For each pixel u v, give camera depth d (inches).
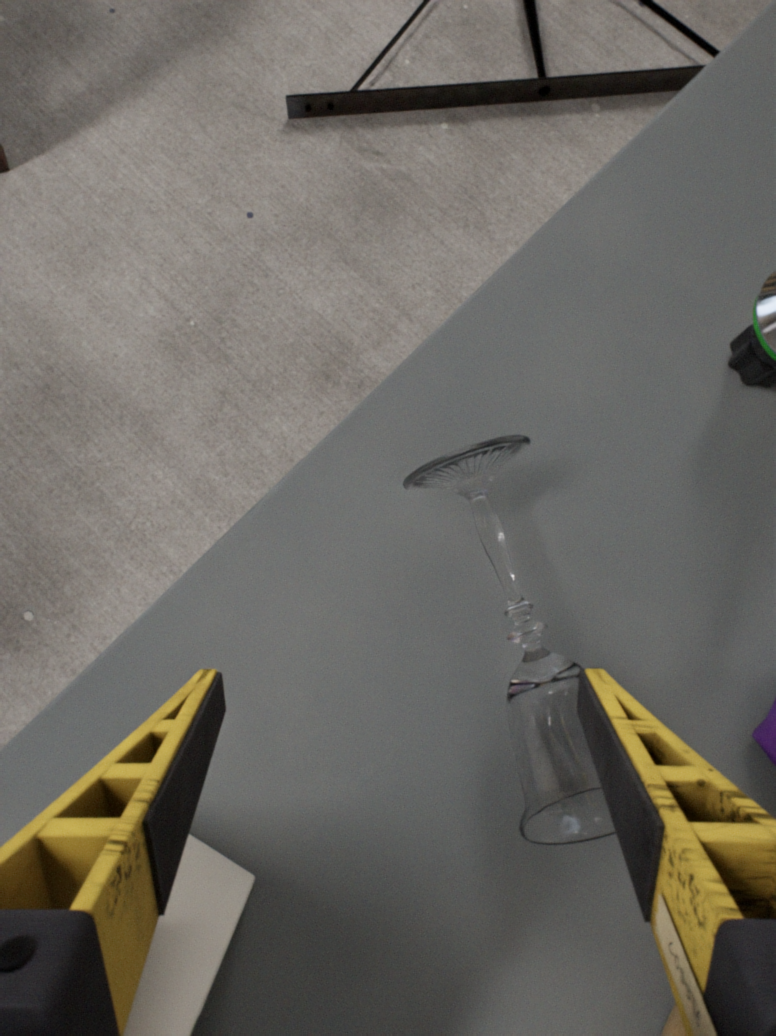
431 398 11.64
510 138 49.21
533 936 9.98
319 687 10.60
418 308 46.28
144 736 5.08
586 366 11.84
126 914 4.03
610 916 10.06
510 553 11.12
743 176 12.70
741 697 10.76
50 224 46.75
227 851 10.09
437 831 10.23
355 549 11.06
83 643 41.11
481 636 10.83
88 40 49.83
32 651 40.94
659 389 11.79
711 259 12.33
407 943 9.91
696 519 11.33
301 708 10.53
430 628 10.84
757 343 11.00
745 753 10.59
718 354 11.95
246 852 10.09
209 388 44.67
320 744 10.43
